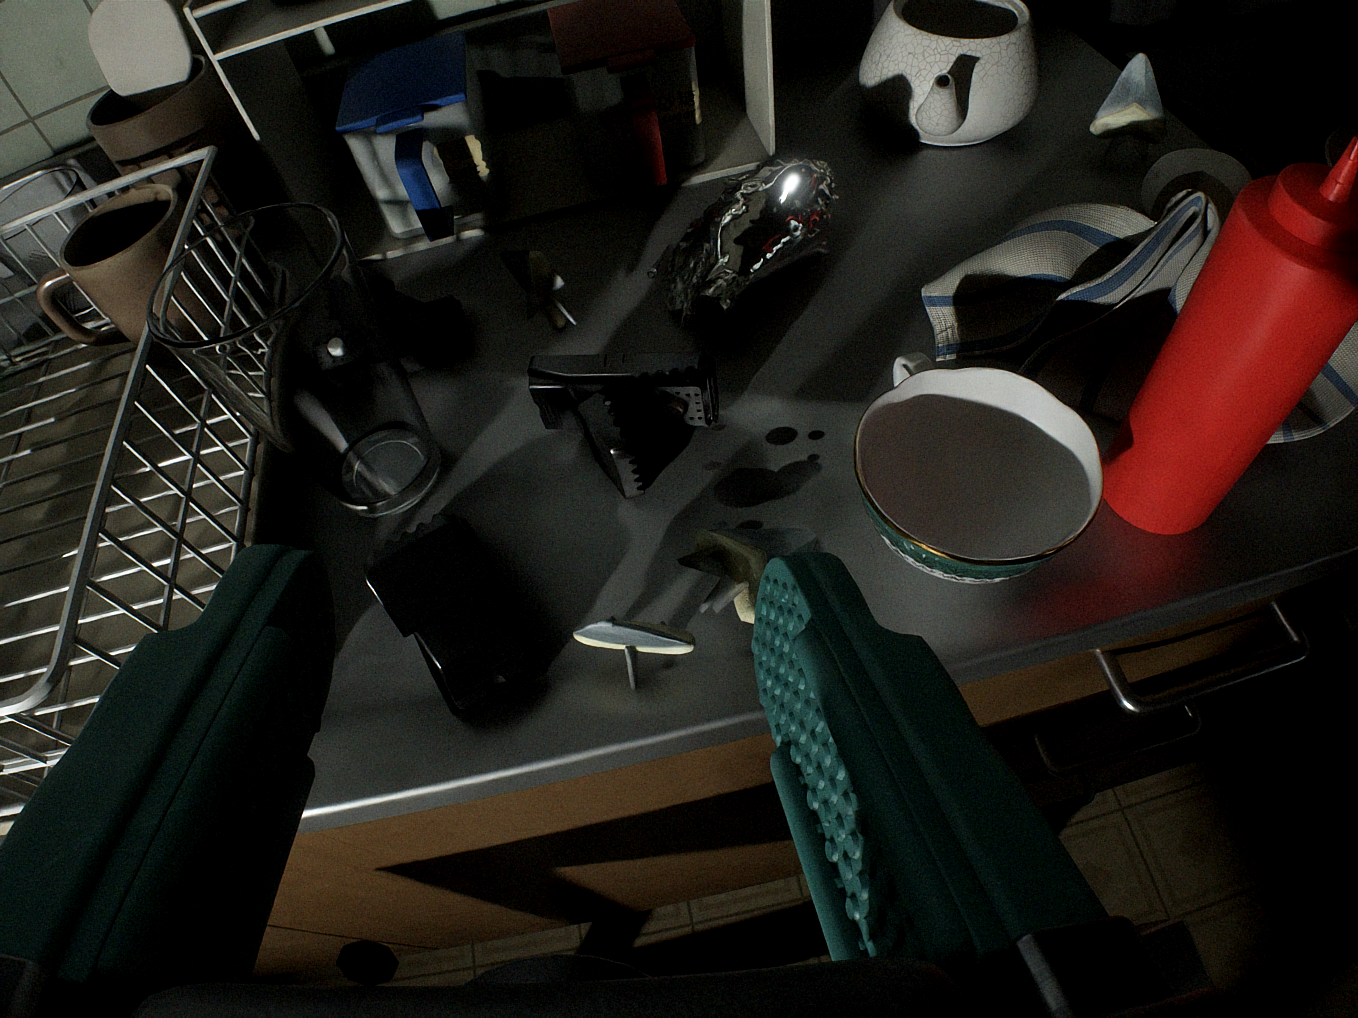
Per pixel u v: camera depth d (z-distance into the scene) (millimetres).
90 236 422
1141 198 465
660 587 354
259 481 404
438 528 314
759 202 415
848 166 521
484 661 326
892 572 342
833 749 94
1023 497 343
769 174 413
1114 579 324
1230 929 852
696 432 404
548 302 447
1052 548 281
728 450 394
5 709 229
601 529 377
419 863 469
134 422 470
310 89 562
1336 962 793
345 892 512
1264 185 229
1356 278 203
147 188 425
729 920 959
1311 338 225
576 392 375
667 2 492
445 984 955
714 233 424
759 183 416
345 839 392
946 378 340
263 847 86
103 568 404
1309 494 332
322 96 568
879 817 74
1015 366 400
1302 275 210
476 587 324
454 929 761
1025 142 514
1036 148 508
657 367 371
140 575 397
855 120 554
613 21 485
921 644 98
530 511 390
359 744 330
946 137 497
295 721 100
